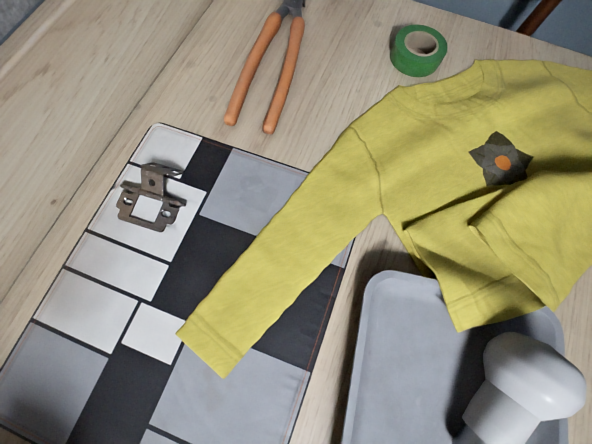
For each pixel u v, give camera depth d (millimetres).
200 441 191
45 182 216
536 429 189
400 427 192
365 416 194
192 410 196
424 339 210
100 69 225
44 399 196
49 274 225
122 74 246
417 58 277
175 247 232
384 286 217
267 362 207
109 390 199
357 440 188
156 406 197
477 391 188
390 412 195
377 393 199
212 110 276
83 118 227
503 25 585
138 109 275
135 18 237
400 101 280
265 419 195
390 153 257
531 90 275
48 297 218
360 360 189
